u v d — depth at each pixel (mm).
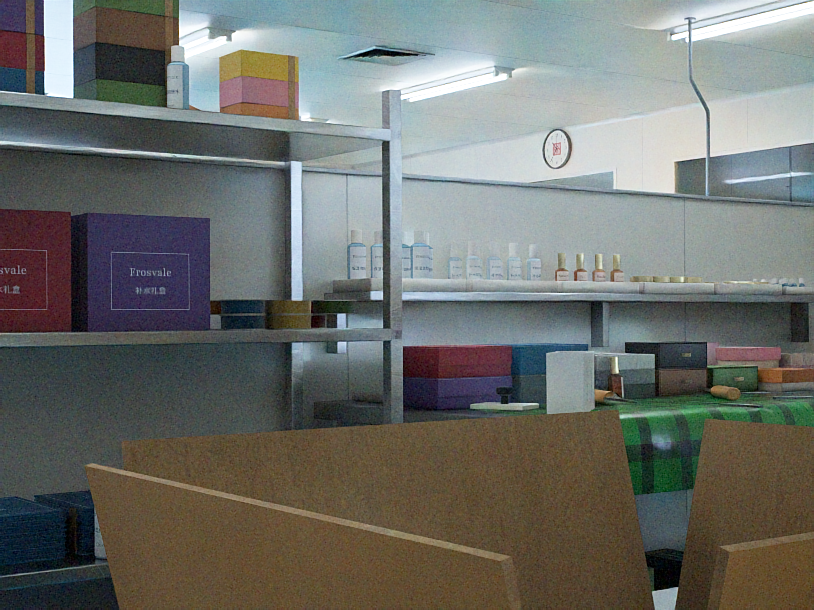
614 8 7533
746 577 312
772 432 717
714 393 3006
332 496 644
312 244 3019
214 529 451
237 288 2904
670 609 934
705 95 10507
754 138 10381
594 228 3541
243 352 2911
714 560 727
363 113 11309
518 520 707
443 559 341
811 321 4077
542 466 726
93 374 2706
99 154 2713
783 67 9352
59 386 2664
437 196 3231
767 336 3954
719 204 3835
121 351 2743
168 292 2399
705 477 746
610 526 744
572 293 3222
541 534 714
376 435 668
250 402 2920
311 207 3018
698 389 3202
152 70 2487
